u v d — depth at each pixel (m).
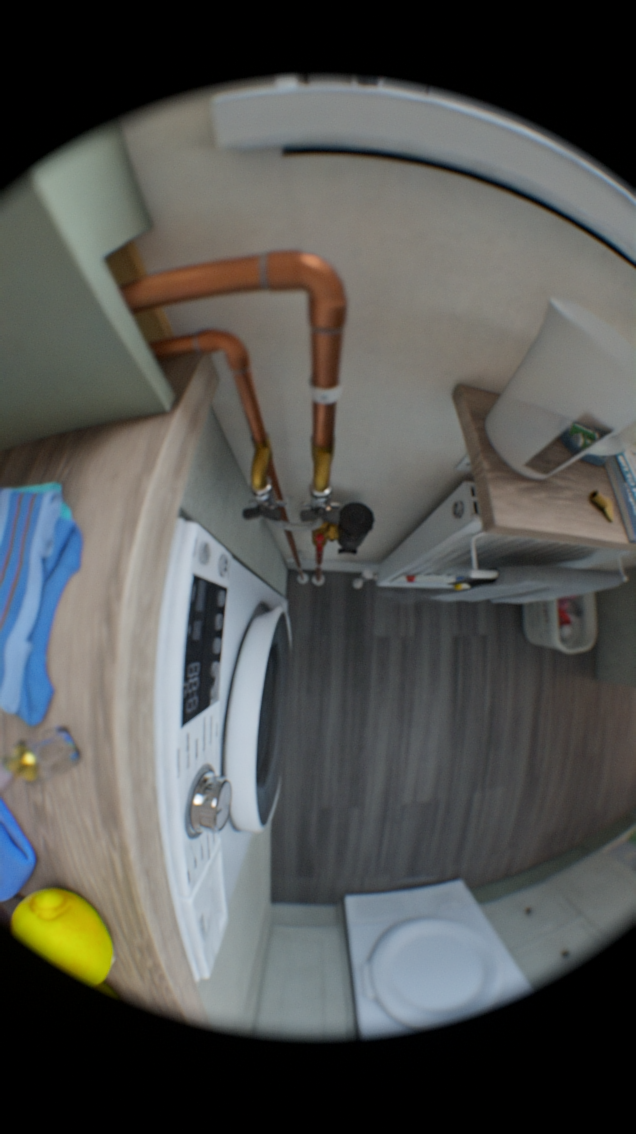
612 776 0.731
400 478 0.396
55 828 0.080
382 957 0.305
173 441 0.163
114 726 0.107
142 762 0.122
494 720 0.889
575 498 0.176
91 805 0.091
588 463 0.188
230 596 0.338
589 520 0.170
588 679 0.911
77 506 0.142
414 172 0.052
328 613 1.016
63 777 0.094
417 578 0.726
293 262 0.085
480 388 0.208
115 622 0.123
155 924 0.067
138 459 0.151
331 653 0.976
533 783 0.786
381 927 0.455
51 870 0.065
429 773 0.838
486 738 0.869
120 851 0.083
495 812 0.760
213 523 0.297
